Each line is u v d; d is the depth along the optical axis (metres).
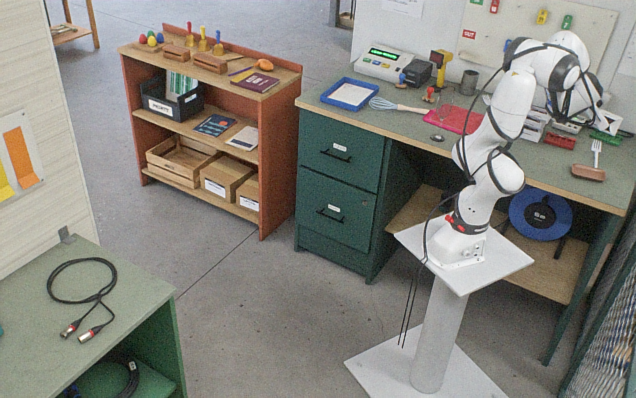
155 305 1.472
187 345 2.489
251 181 3.112
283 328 2.596
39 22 1.346
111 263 1.574
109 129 3.913
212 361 2.429
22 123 1.394
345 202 2.620
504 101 1.582
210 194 3.180
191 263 2.902
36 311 1.433
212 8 6.013
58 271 1.541
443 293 2.009
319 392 2.337
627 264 1.919
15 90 1.356
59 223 1.622
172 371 1.758
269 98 2.608
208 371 2.388
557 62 1.536
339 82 2.569
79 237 1.664
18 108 1.380
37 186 1.499
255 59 2.869
